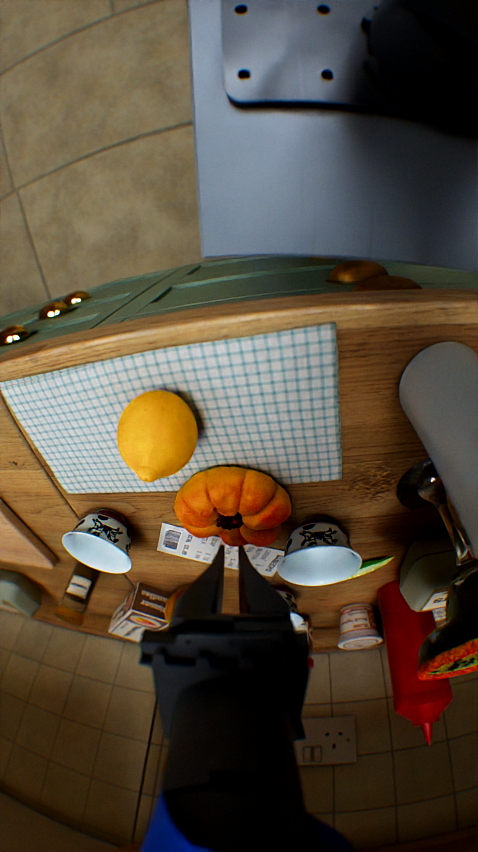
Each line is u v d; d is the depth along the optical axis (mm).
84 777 303
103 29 513
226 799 57
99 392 243
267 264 653
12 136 715
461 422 144
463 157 116
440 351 187
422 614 348
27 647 526
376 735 345
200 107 117
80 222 930
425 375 186
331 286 406
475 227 138
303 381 226
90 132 742
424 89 81
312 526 294
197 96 113
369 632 404
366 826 214
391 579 403
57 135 737
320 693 430
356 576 374
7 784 253
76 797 266
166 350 218
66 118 703
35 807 229
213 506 262
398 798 242
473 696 347
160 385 236
